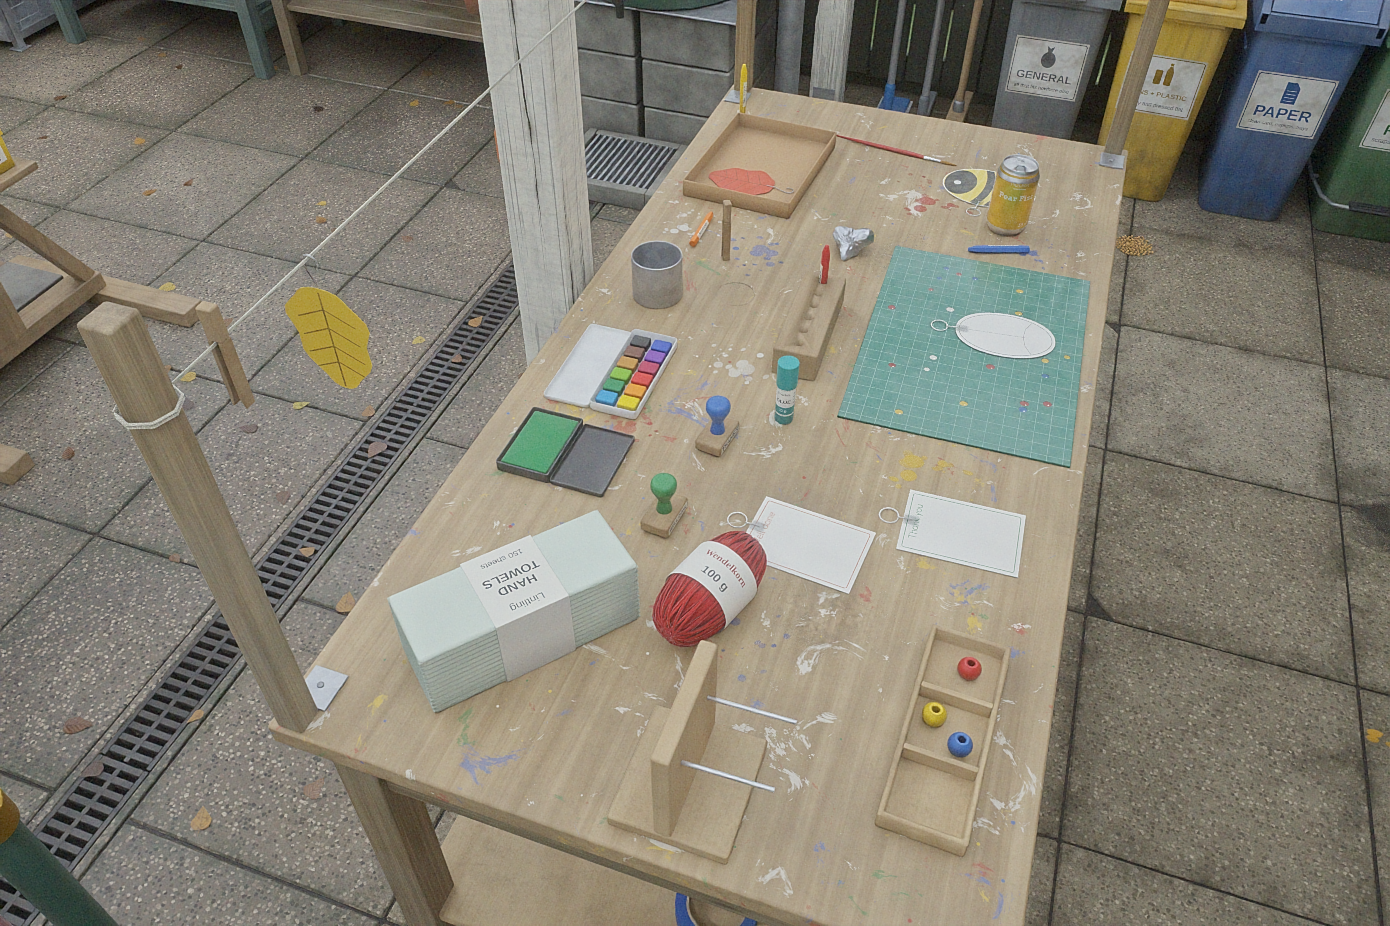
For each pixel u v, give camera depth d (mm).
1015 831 1004
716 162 1870
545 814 1013
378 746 1062
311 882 1734
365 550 2232
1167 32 2877
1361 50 2759
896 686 1116
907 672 1128
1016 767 1051
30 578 2174
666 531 1245
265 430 2488
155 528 2272
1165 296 2884
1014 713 1094
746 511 1290
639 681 1118
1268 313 2833
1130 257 3014
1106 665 2041
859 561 1233
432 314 2806
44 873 968
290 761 1887
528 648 1098
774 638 1158
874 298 1597
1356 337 2763
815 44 3287
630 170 3236
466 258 2989
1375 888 1739
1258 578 2195
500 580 1090
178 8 4190
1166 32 2878
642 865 992
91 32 4028
